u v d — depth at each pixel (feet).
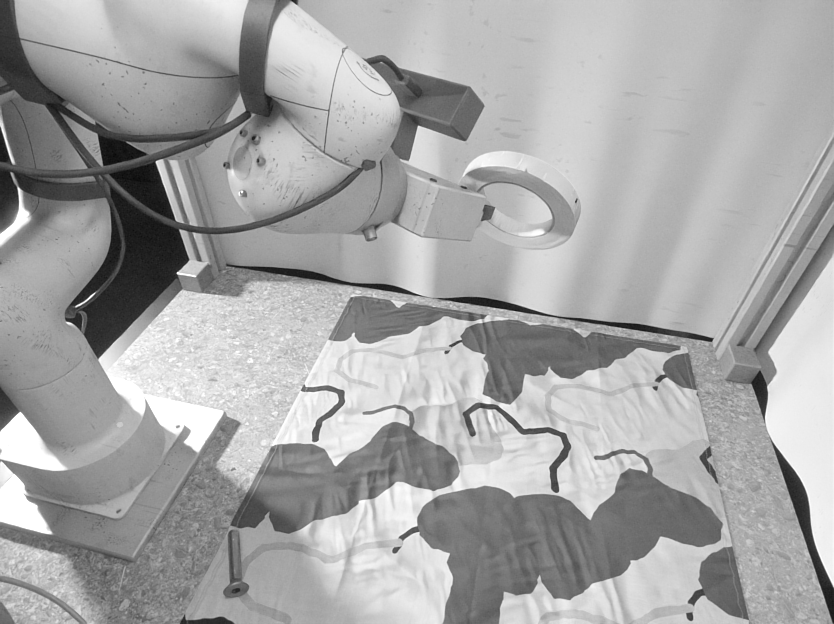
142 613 1.593
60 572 1.679
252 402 2.231
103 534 1.743
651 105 1.959
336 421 2.161
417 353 2.470
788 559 1.757
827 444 1.866
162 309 2.696
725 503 1.913
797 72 1.796
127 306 6.512
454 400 2.258
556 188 1.444
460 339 2.550
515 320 2.665
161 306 2.714
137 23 0.836
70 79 0.900
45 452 1.698
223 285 2.842
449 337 2.559
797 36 1.730
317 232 1.173
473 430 2.140
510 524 1.835
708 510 1.888
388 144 1.048
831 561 1.710
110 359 2.419
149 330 2.559
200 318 2.634
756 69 1.823
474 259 2.642
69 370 1.546
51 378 1.509
